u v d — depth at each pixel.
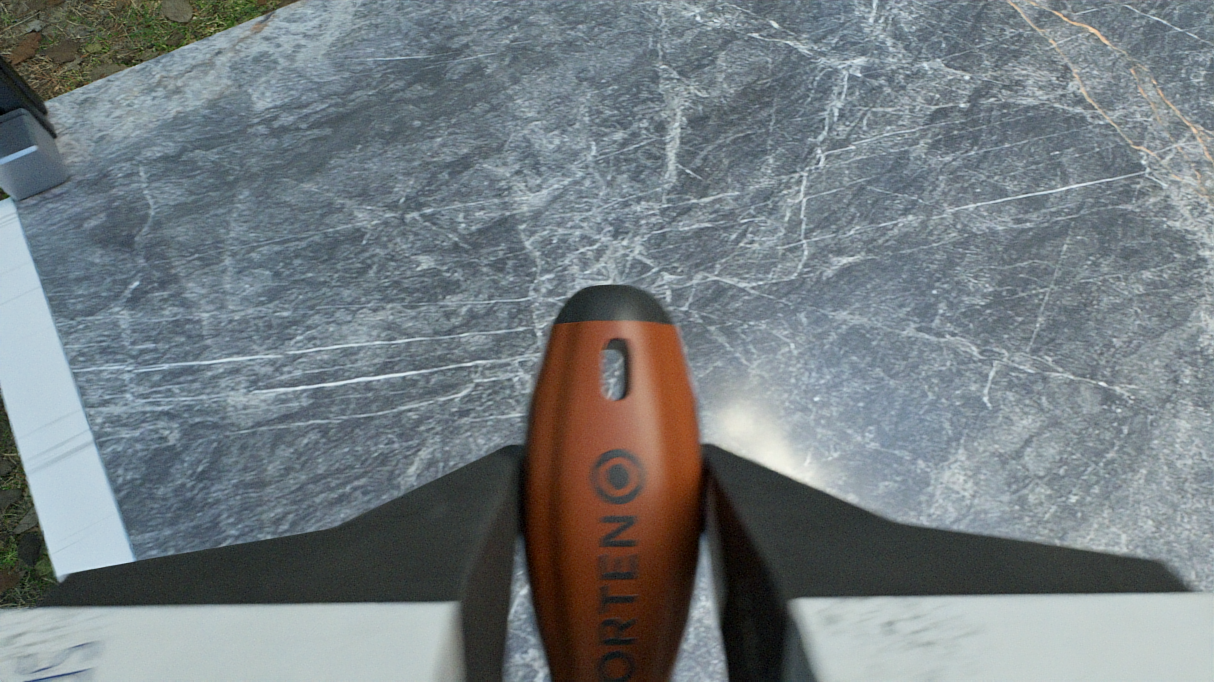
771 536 0.083
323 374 0.362
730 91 0.433
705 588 0.321
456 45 0.448
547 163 0.413
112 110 0.428
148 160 0.414
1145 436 0.349
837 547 0.080
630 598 0.107
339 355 0.366
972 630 0.063
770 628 0.075
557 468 0.110
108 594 0.071
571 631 0.109
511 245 0.391
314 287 0.381
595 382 0.110
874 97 0.431
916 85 0.435
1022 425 0.351
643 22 0.456
